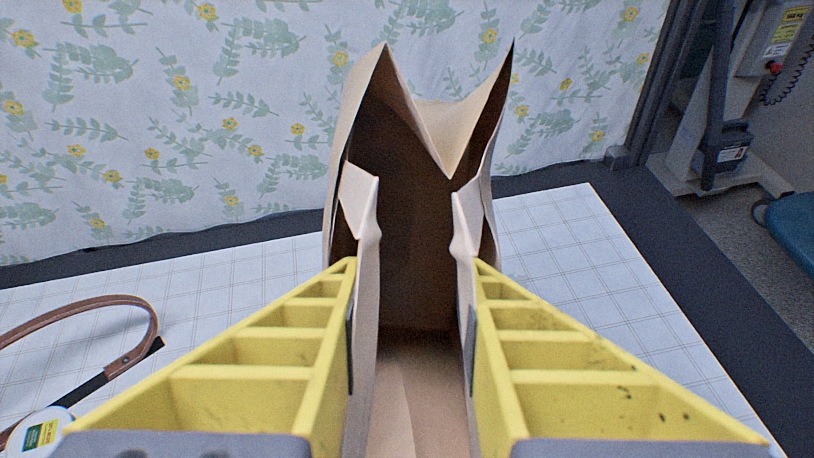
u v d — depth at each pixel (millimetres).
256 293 866
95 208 905
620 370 95
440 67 846
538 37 831
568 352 102
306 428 75
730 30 1245
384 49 180
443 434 286
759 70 1443
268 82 806
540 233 923
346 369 114
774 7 1331
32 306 877
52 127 779
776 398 680
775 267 1760
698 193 1763
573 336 102
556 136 1009
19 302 885
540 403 89
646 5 834
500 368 90
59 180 854
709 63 1581
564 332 103
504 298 128
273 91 818
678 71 886
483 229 344
